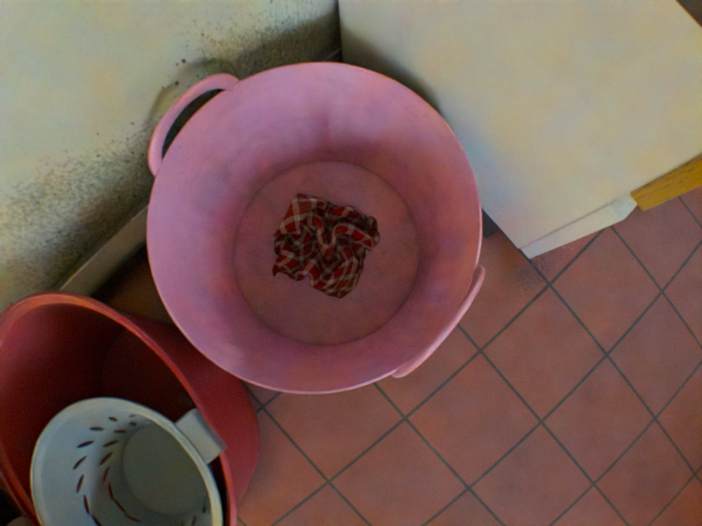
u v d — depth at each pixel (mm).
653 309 730
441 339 436
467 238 540
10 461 465
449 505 695
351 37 606
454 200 575
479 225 503
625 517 684
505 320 731
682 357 718
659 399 710
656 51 239
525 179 505
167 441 560
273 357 602
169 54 458
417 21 447
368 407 717
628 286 735
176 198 564
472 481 699
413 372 723
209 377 576
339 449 709
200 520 505
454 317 438
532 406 713
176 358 516
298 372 556
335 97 590
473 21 374
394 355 543
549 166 444
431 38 451
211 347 513
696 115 245
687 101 245
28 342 530
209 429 445
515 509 692
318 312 728
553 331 728
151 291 742
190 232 606
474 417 712
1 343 481
